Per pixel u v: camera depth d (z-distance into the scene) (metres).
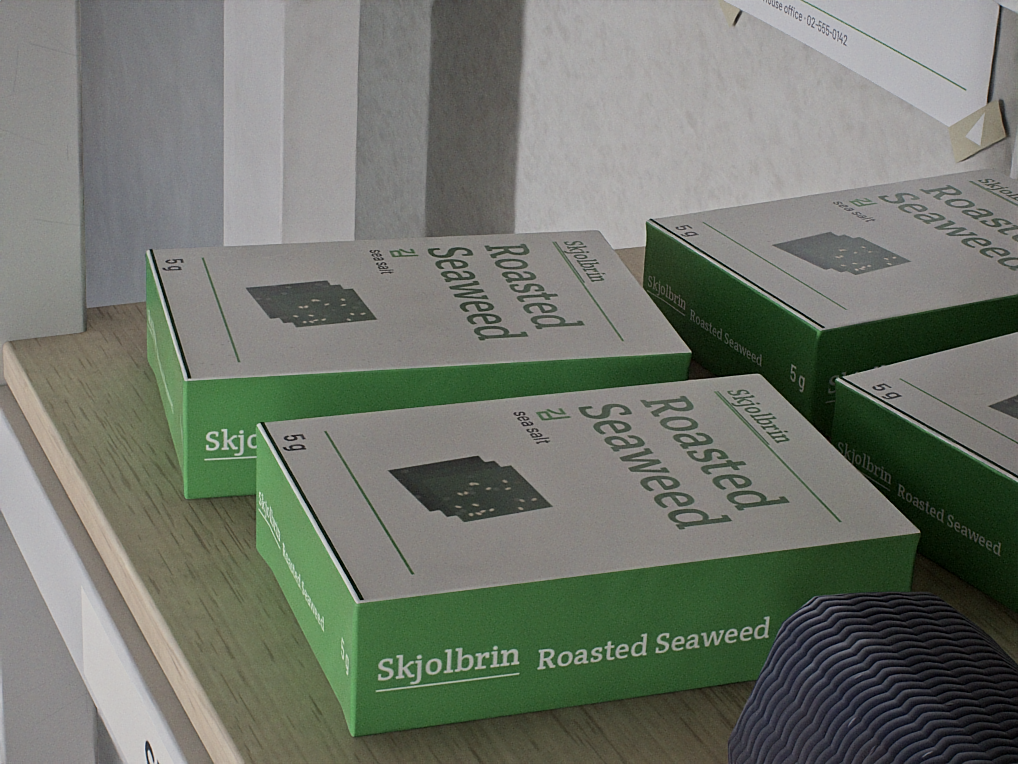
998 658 0.432
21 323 0.664
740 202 1.069
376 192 1.512
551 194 1.261
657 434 0.554
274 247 0.649
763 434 0.556
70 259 0.662
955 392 0.583
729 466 0.540
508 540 0.504
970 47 0.884
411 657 0.488
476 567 0.493
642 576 0.497
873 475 0.582
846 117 0.976
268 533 0.550
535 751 0.491
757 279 0.643
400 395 0.584
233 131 1.286
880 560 0.516
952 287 0.645
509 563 0.495
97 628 0.565
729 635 0.510
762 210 0.692
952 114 0.900
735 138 1.066
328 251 0.648
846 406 0.586
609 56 1.176
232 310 0.608
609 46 1.174
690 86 1.100
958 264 0.660
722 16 1.064
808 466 0.542
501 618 0.491
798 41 1.005
